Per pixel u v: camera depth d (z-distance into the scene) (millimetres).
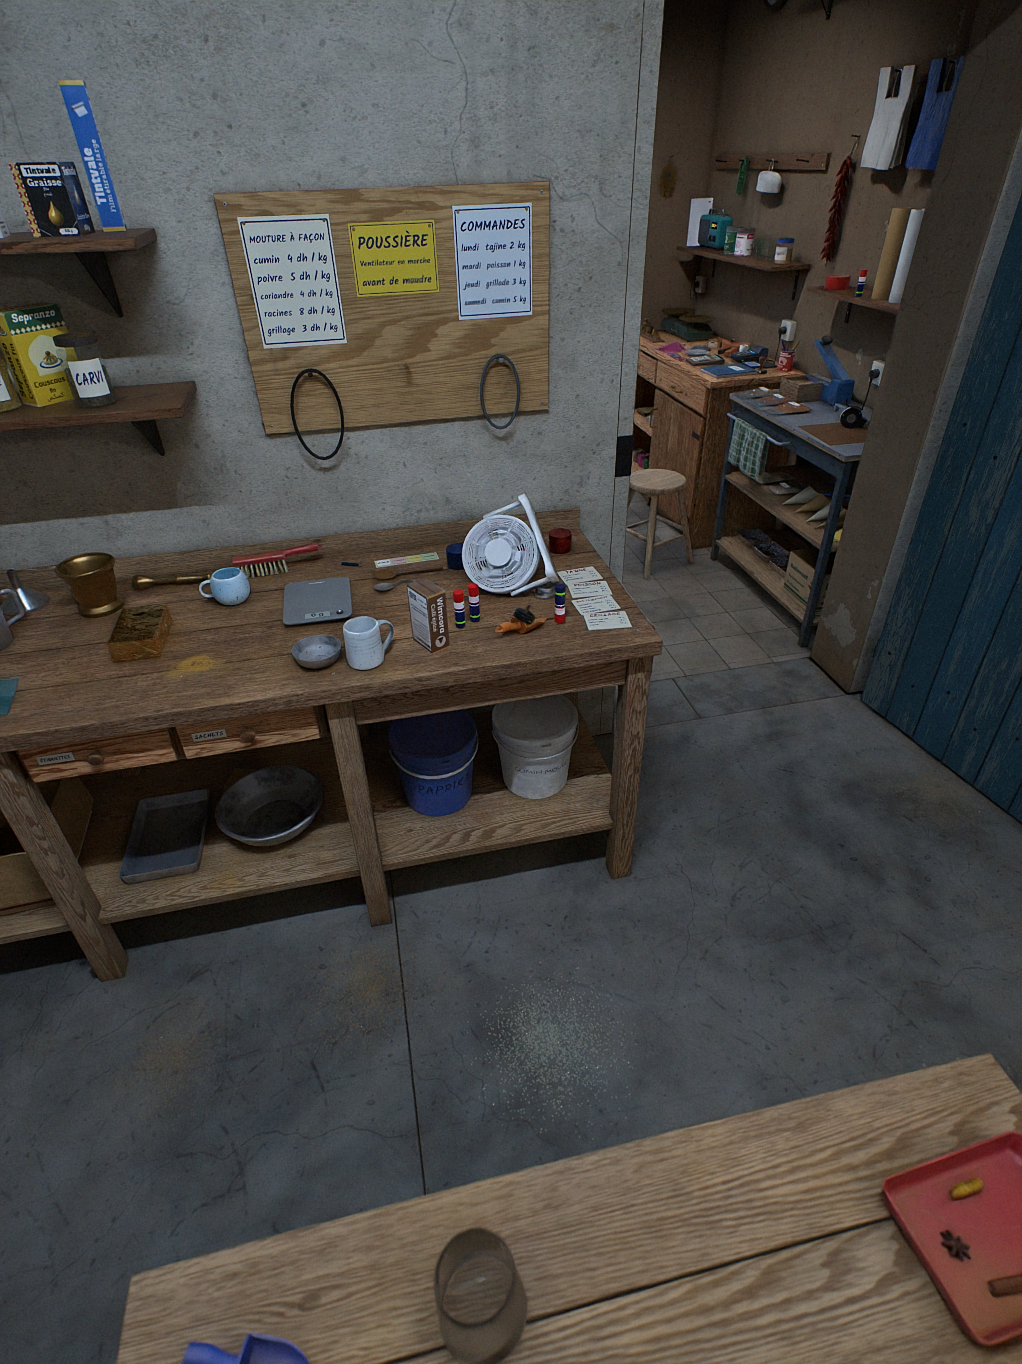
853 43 3050
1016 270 2005
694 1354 770
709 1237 848
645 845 2340
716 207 4244
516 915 2138
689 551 3893
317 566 2099
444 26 1573
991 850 2290
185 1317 806
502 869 2277
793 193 3550
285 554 2050
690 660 3185
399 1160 1628
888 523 2586
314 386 1888
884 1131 934
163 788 2291
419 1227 863
